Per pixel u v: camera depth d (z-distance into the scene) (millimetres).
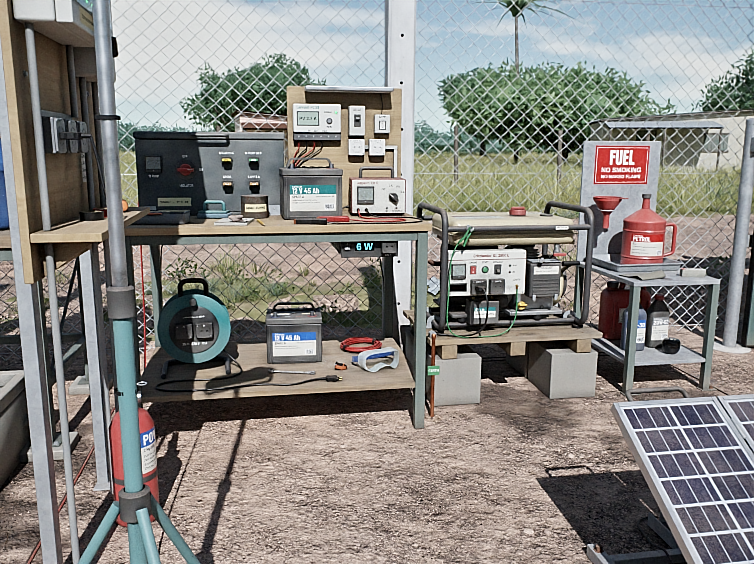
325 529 1756
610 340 3015
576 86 34887
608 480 2023
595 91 36169
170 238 2126
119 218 969
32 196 1337
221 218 2373
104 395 1817
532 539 1716
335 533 1737
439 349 2591
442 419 2473
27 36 1280
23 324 1380
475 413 2531
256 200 2365
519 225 2553
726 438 1433
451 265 2540
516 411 2552
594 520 1805
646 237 2877
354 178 2485
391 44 2899
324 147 2623
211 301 2395
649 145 3059
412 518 1810
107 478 1982
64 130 1421
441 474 2055
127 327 997
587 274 2631
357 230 2210
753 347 3395
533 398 2686
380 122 2604
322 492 1945
